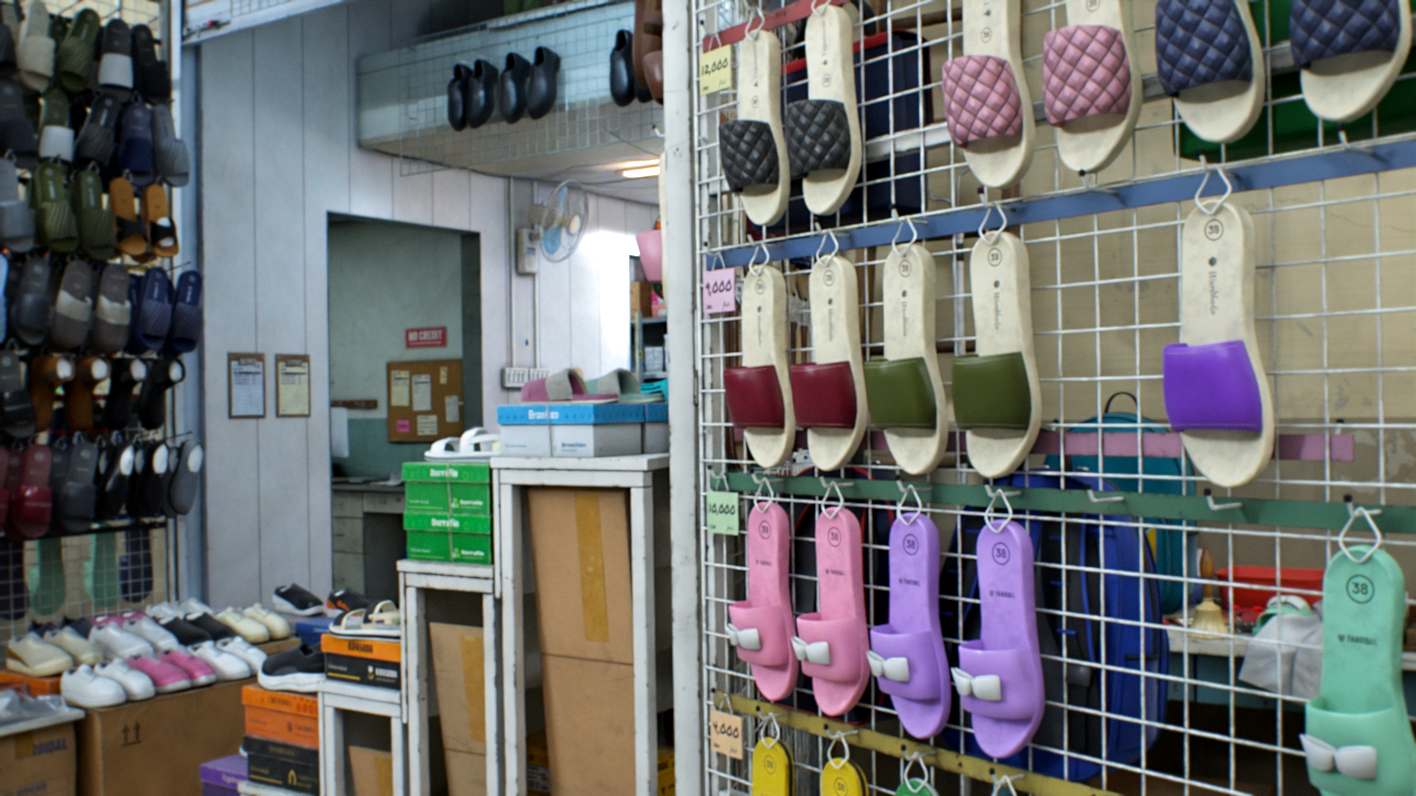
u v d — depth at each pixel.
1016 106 1.383
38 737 3.454
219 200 5.143
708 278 1.875
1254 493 2.870
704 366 1.913
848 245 1.656
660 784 2.604
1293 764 2.828
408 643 2.270
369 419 8.246
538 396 2.158
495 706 2.164
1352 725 1.067
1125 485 2.684
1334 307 2.779
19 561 4.408
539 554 2.161
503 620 2.152
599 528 2.085
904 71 1.682
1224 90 1.205
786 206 1.715
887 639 1.491
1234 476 1.201
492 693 2.166
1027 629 1.395
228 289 5.174
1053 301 3.111
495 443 2.407
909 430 1.532
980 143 1.439
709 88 1.868
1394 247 2.715
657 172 6.375
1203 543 2.929
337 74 5.653
